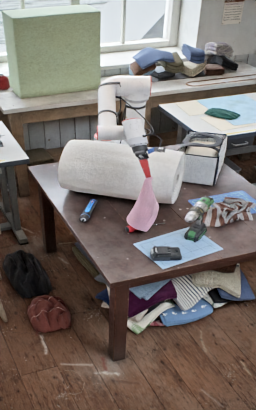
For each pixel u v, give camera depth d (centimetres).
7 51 366.0
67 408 260.4
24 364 281.8
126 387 271.2
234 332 303.3
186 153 306.0
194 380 275.6
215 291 306.5
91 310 315.2
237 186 306.2
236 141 356.9
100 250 255.7
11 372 277.3
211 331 303.5
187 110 380.8
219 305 307.0
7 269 334.9
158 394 268.1
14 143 334.2
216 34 424.8
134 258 251.3
